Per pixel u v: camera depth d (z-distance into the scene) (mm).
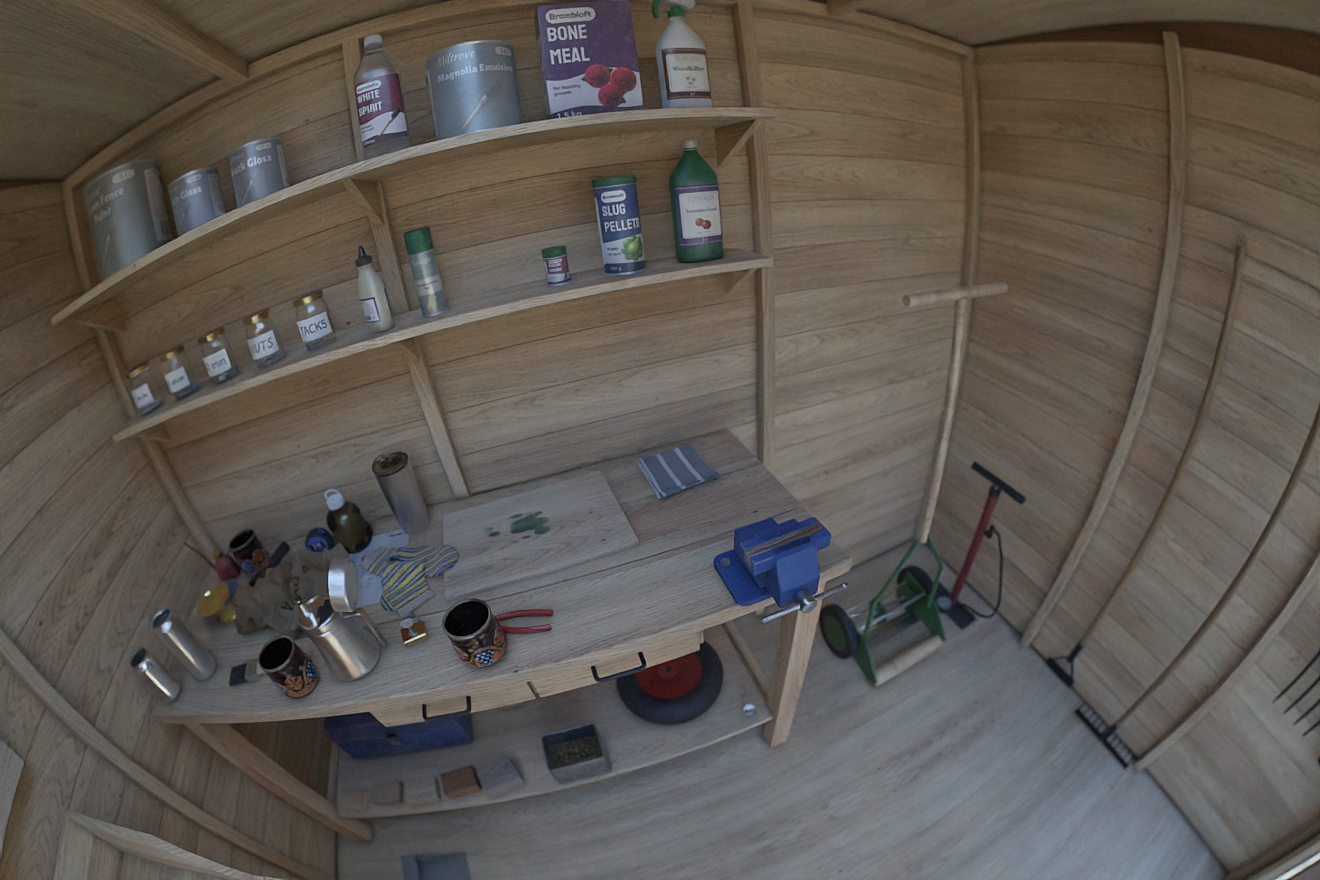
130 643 567
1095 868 528
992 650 1358
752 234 1096
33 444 402
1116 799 677
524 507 1065
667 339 1158
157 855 248
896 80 991
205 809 546
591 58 671
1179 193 535
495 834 1061
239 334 819
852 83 970
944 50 961
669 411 1251
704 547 910
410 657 723
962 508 1638
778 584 703
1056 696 1100
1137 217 697
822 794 1087
